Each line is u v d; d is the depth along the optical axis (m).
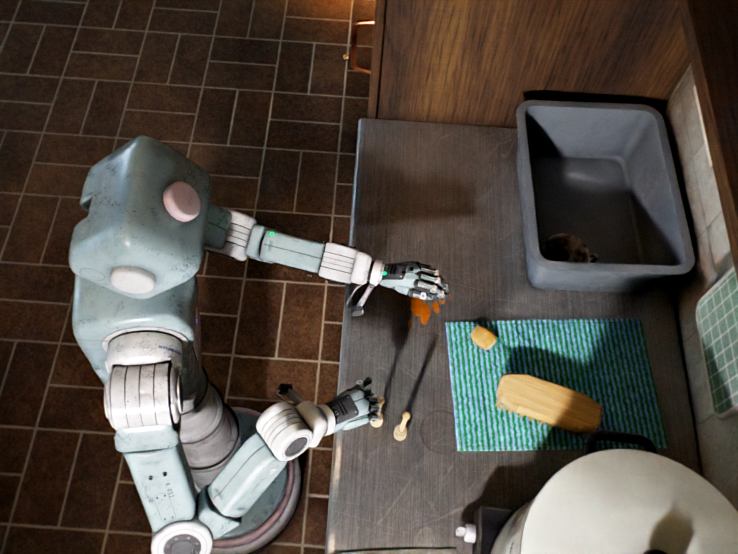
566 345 1.271
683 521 0.829
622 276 1.250
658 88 1.381
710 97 0.816
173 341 0.916
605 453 0.877
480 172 1.450
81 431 2.084
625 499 0.840
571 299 1.319
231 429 1.570
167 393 0.870
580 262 1.207
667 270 1.204
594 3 1.217
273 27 2.872
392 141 1.481
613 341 1.277
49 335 2.222
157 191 0.766
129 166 0.766
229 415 1.590
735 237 0.737
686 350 1.264
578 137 1.431
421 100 1.453
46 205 2.446
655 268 1.205
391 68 1.380
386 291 1.317
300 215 2.456
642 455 0.877
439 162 1.459
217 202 2.471
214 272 2.343
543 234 1.378
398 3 1.243
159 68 2.753
